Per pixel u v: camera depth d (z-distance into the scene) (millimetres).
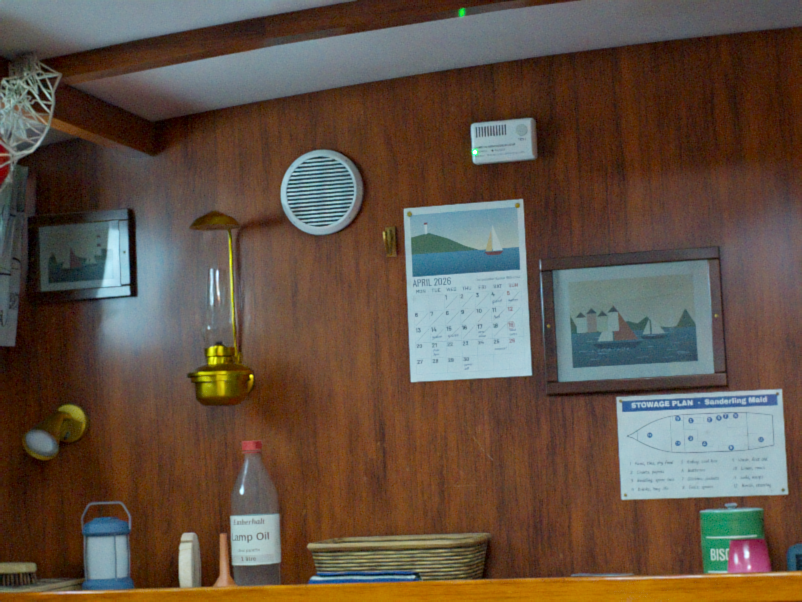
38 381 3214
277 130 3132
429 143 3061
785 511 2868
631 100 2978
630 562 2924
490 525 2987
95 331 3192
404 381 3042
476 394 3009
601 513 2942
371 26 2575
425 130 3064
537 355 2988
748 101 2929
